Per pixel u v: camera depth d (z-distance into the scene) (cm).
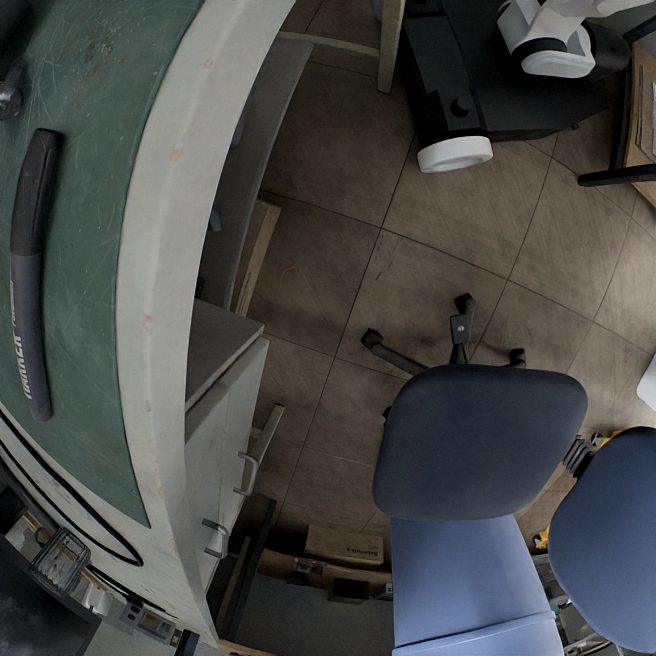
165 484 10.3
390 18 35.5
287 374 96.0
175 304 8.6
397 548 68.8
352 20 61.2
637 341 87.9
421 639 35.6
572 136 68.3
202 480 23.8
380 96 69.5
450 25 46.6
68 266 6.6
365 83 68.4
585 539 33.2
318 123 72.5
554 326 87.5
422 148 67.5
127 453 9.0
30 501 16.2
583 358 90.7
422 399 45.5
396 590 56.1
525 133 59.6
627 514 26.5
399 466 50.3
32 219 5.2
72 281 6.7
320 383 96.5
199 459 21.8
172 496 11.3
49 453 10.4
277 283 86.8
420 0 41.9
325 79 68.2
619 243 77.3
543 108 53.1
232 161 58.1
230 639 46.8
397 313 88.2
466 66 50.1
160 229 6.6
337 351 92.7
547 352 90.4
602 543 28.6
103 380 7.8
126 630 42.6
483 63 50.9
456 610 39.3
